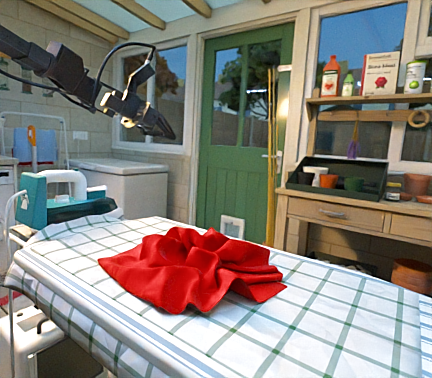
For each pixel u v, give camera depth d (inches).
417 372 10.27
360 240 69.93
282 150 84.14
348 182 53.01
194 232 19.48
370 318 13.56
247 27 86.20
